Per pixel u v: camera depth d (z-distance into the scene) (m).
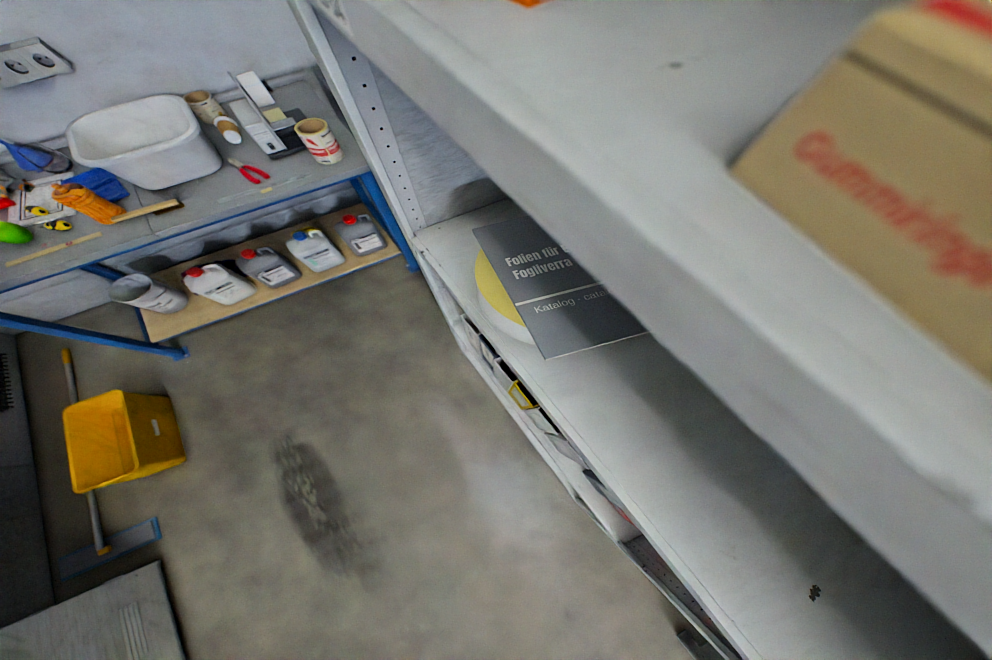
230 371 1.674
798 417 0.082
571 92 0.111
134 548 1.368
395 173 0.429
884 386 0.070
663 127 0.103
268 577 1.321
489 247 0.441
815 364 0.072
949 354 0.072
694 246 0.085
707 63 0.116
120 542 1.370
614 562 1.306
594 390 0.441
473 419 1.543
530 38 0.125
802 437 0.085
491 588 1.285
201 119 1.162
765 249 0.084
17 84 0.973
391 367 1.657
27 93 0.998
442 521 1.381
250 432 1.550
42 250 0.964
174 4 0.957
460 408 1.565
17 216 1.016
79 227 0.996
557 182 0.106
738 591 0.351
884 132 0.063
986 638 0.076
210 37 1.051
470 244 0.543
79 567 1.339
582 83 0.113
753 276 0.082
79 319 1.822
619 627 1.226
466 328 0.839
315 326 1.761
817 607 0.344
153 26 0.979
